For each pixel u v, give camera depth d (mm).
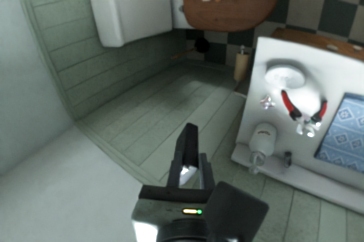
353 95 226
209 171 203
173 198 142
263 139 360
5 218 321
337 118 269
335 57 223
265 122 413
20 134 503
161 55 1095
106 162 529
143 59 967
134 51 885
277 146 427
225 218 58
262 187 398
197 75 1055
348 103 237
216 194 74
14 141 485
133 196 424
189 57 1360
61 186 444
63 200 403
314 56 251
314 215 300
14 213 342
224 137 581
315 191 330
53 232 319
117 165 518
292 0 664
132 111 755
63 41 539
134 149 557
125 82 913
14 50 400
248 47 1003
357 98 221
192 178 450
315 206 318
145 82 1019
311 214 305
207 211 72
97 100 790
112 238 325
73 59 607
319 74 261
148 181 436
